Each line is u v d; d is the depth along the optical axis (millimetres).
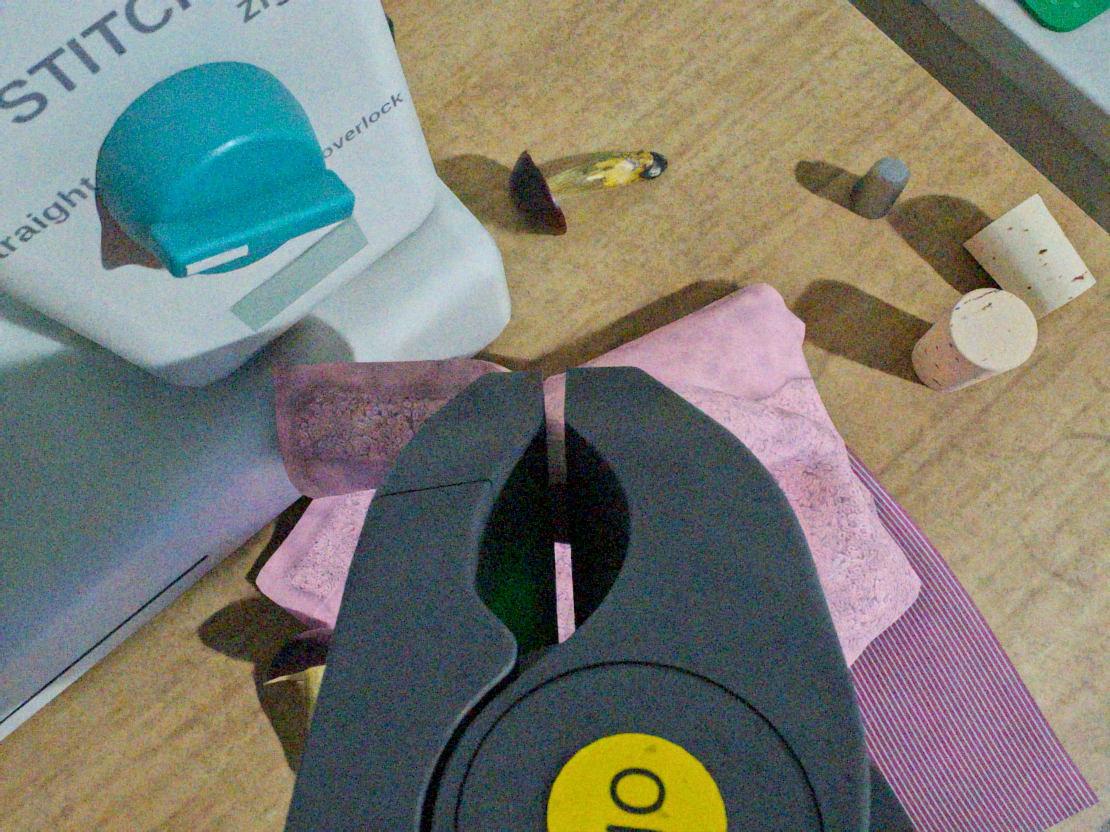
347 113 184
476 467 131
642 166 326
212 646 303
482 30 357
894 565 276
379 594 109
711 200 335
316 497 254
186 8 135
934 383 309
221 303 207
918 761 285
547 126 346
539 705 95
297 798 87
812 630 101
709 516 118
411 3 361
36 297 167
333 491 245
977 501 305
